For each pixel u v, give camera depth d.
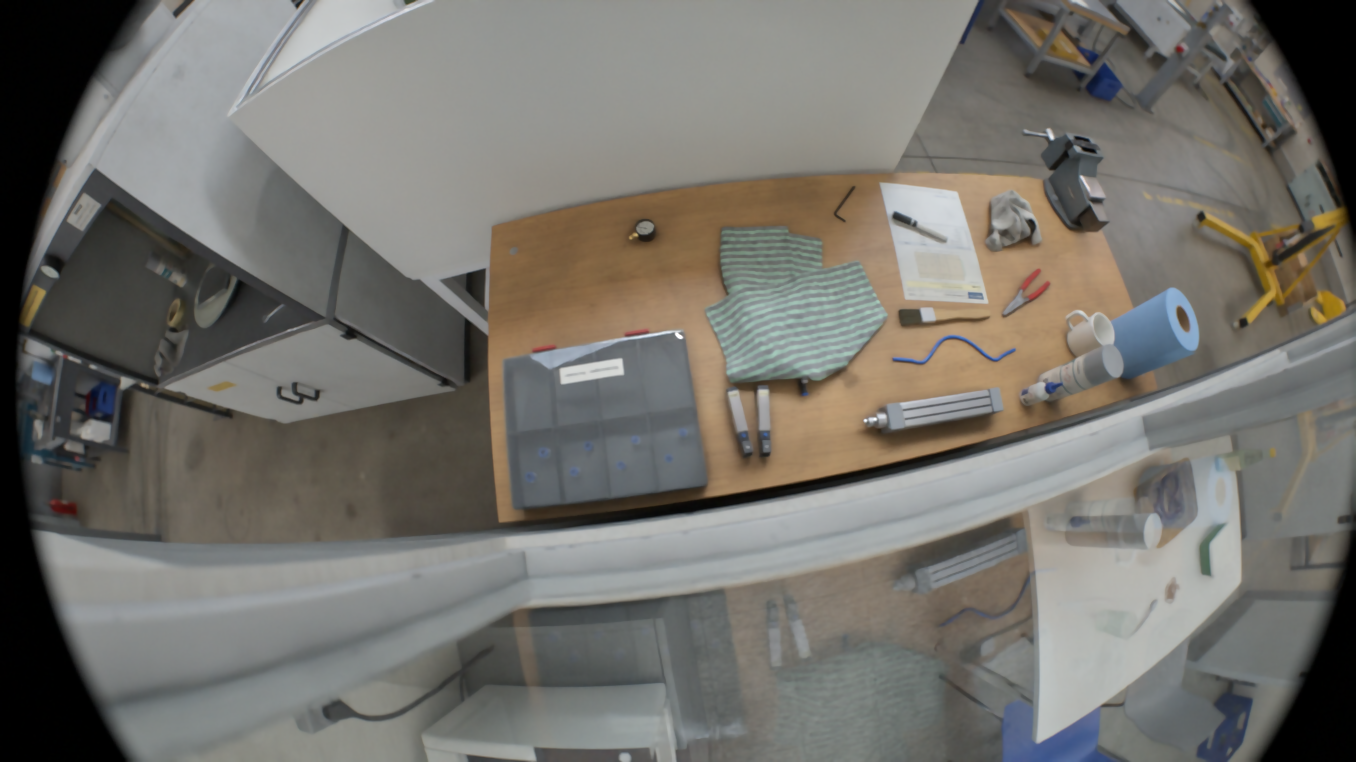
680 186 0.939
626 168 0.853
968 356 0.808
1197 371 1.642
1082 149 0.755
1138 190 1.957
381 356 1.160
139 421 1.731
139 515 1.554
